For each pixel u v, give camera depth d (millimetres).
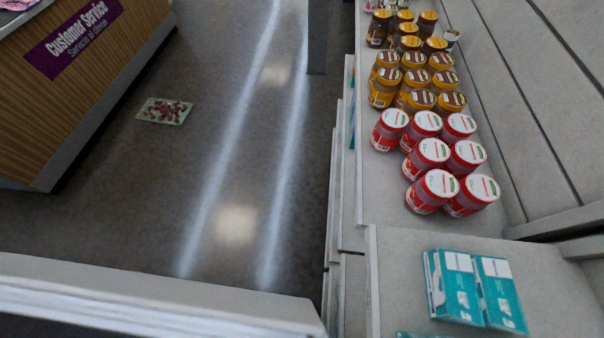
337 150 1437
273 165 1924
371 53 799
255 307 259
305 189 1805
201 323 185
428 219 493
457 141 505
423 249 367
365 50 809
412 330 313
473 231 479
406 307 327
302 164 1925
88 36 1885
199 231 1646
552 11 436
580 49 381
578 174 366
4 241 1629
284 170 1897
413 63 602
